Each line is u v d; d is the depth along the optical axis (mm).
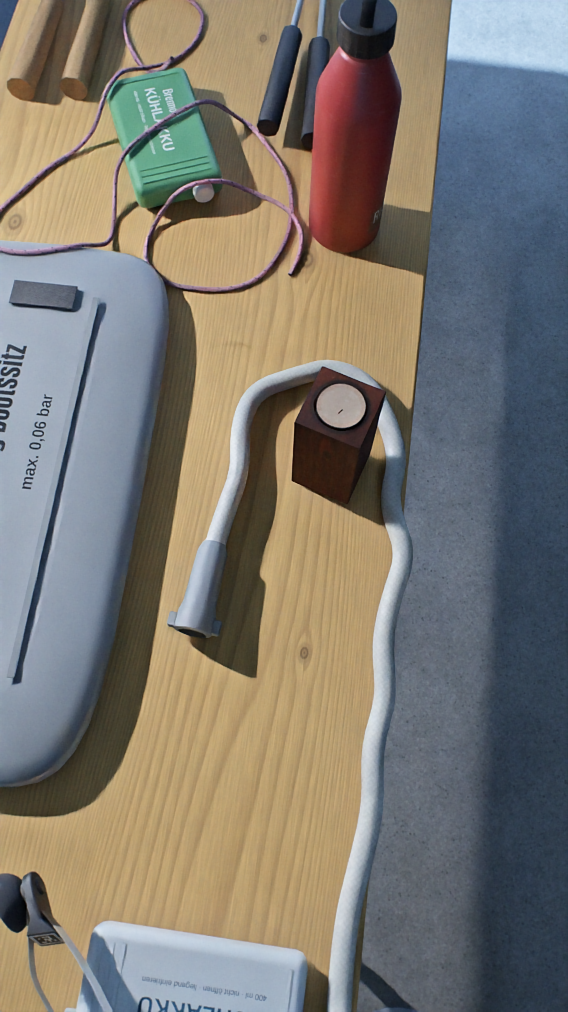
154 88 863
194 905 614
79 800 638
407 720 1411
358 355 788
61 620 657
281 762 652
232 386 773
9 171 859
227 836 631
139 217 841
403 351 791
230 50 928
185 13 947
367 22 614
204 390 771
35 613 657
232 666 678
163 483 736
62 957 599
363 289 816
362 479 742
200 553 687
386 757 1388
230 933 608
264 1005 564
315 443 648
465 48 1986
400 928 1295
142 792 642
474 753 1394
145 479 737
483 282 1741
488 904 1311
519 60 1976
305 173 867
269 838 632
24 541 679
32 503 690
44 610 658
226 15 948
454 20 2019
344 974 582
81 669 646
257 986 568
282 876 622
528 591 1499
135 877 620
